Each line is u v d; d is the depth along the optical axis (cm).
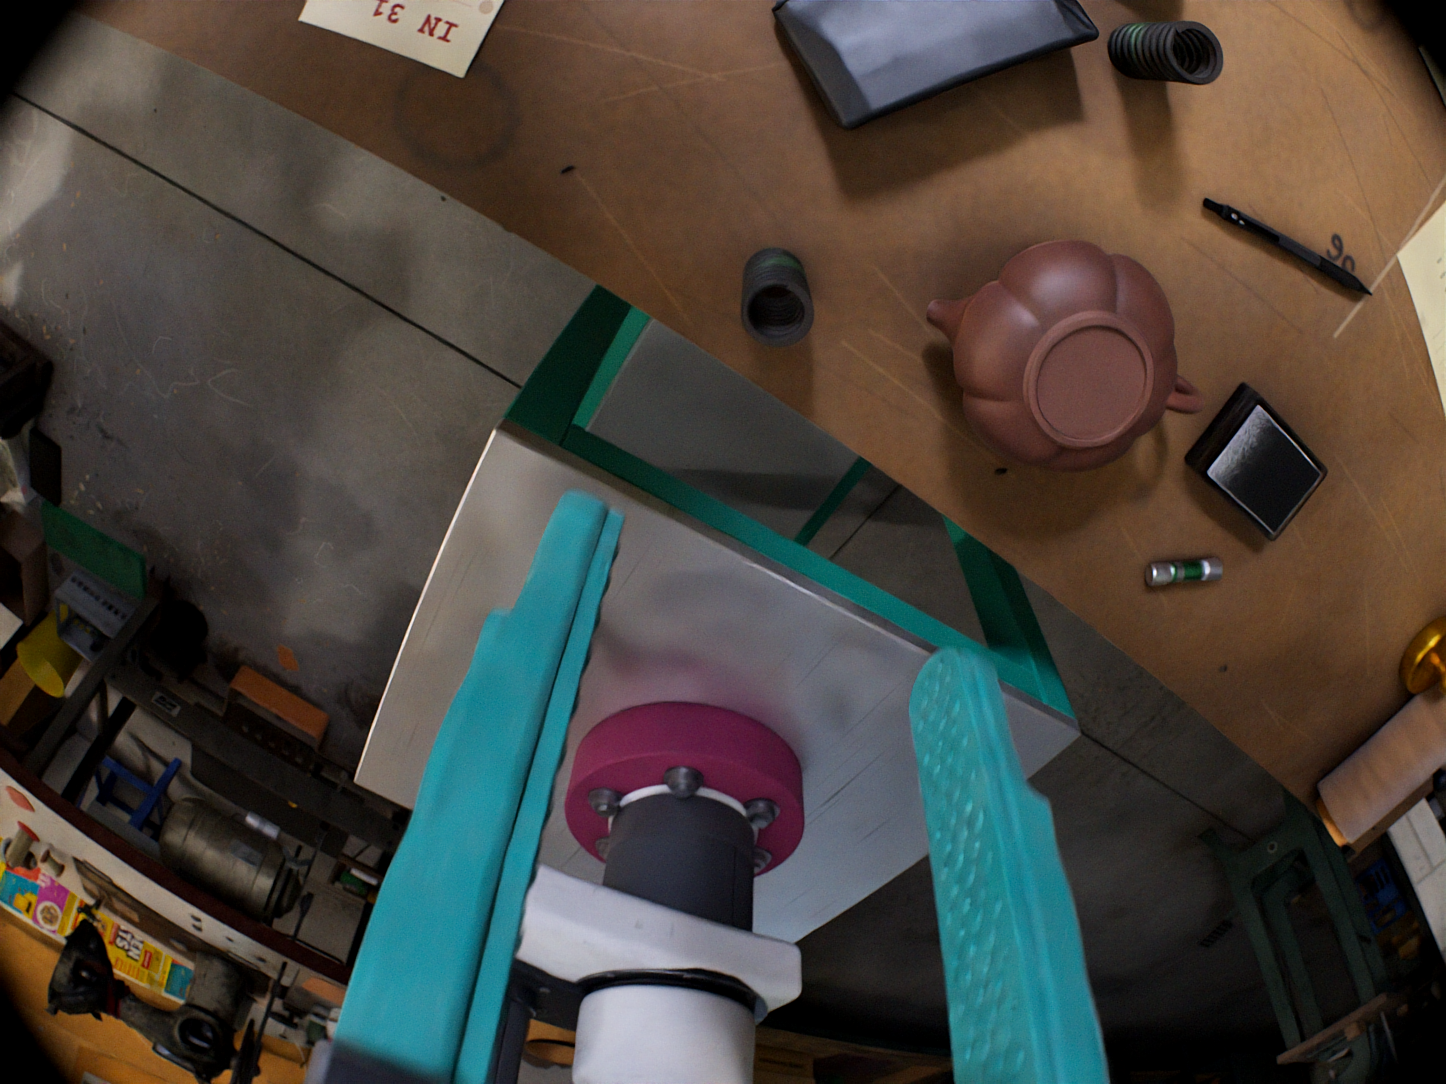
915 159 29.8
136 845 115.3
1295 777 54.4
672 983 37.0
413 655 49.2
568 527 11.7
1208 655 45.5
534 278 117.2
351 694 174.8
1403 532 39.1
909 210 31.1
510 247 114.1
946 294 33.3
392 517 144.3
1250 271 30.9
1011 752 12.3
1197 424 36.1
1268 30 23.3
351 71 27.2
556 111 28.9
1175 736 176.1
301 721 173.2
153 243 109.1
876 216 31.4
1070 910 9.8
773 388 36.4
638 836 45.9
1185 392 31.0
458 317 121.0
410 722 53.2
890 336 34.6
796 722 51.3
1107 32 25.2
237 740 147.5
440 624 47.5
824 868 61.9
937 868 11.6
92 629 153.7
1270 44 23.7
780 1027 233.6
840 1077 266.6
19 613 154.3
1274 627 44.1
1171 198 29.4
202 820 117.0
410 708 52.3
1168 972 276.8
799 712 50.7
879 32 24.2
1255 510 36.8
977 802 11.5
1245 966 288.5
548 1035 228.8
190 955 122.1
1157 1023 326.9
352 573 152.8
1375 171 26.1
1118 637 44.6
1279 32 23.2
